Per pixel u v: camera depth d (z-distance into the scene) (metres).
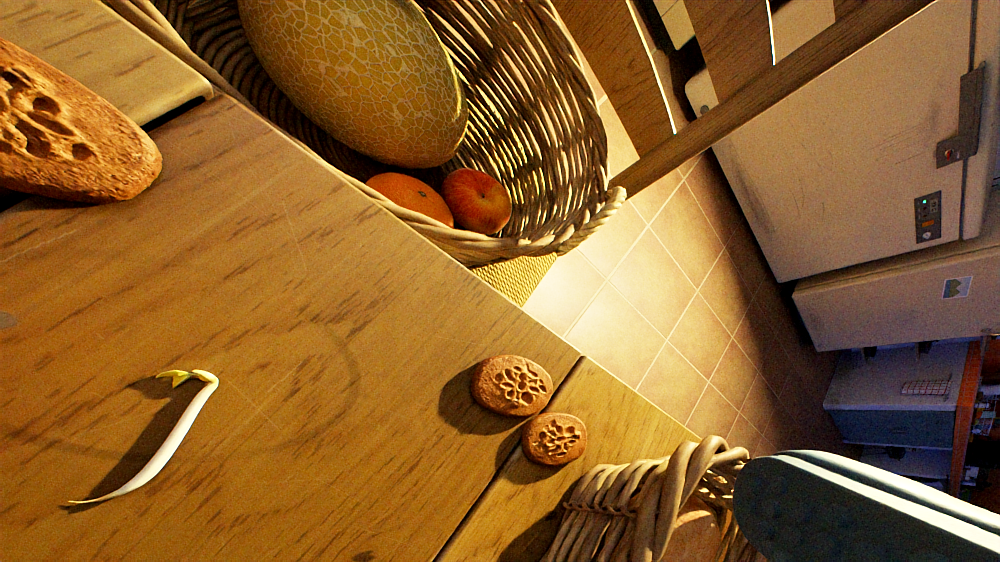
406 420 0.146
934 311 1.715
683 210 1.334
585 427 0.209
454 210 0.372
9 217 0.083
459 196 0.357
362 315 0.132
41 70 0.080
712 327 1.577
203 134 0.101
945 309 1.684
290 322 0.118
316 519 0.130
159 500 0.104
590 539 0.171
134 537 0.101
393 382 0.141
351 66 0.245
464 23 0.310
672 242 1.313
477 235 0.278
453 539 0.168
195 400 0.105
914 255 1.590
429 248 0.144
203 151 0.101
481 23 0.308
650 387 1.333
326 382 0.127
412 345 0.144
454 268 0.152
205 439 0.108
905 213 1.350
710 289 1.527
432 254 0.145
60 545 0.093
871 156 1.205
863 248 1.542
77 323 0.091
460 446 0.163
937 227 1.361
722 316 1.623
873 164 1.226
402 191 0.310
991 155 1.178
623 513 0.161
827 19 0.939
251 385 0.114
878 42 0.951
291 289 0.117
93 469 0.095
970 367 2.384
